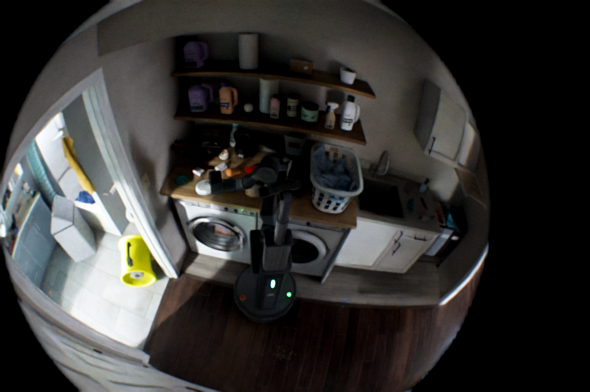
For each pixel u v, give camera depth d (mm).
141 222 1724
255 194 1761
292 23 620
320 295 2280
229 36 1501
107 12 422
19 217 1926
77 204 2581
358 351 1838
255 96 1887
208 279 2426
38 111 555
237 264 2538
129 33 712
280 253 1257
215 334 2057
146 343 1946
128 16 627
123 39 736
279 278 1457
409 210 1742
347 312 2133
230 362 1874
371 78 1460
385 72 1365
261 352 1936
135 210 1618
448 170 1734
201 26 688
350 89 1345
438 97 1053
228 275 2458
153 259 2541
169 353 1905
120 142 1229
